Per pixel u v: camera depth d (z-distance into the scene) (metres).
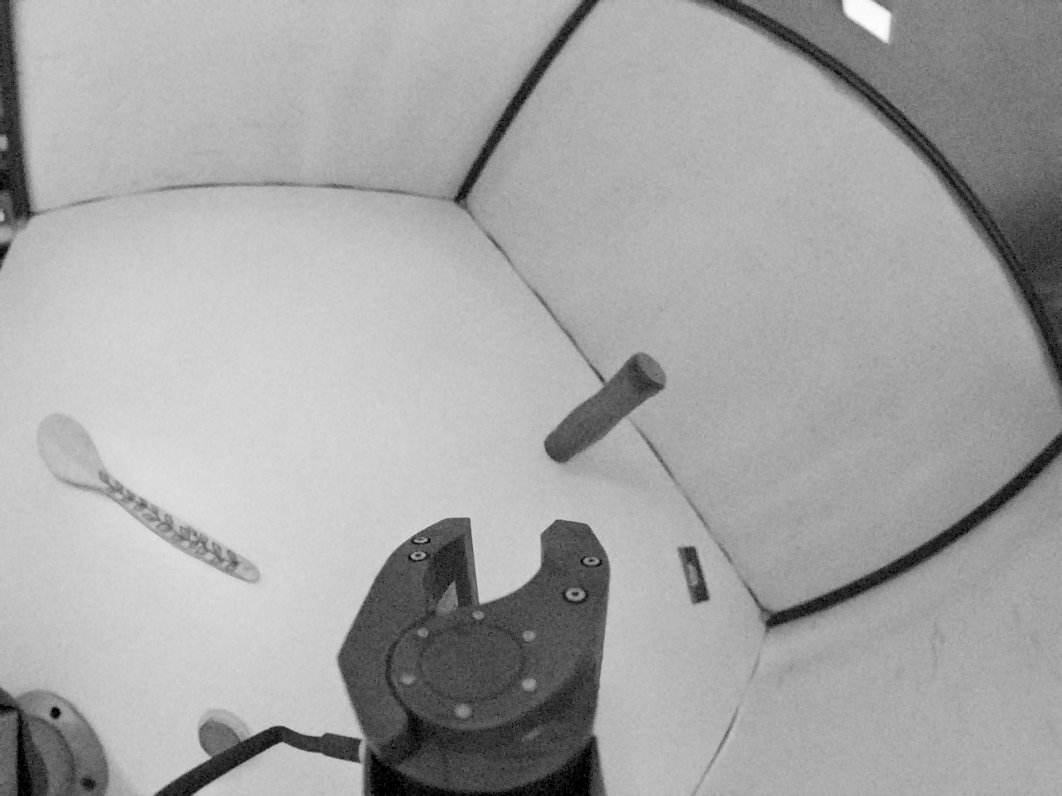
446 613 0.098
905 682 0.218
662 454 0.695
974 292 0.284
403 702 0.066
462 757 0.061
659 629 0.451
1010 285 0.232
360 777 0.187
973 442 0.314
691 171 0.539
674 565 0.543
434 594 0.127
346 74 0.459
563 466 0.545
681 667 0.426
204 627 0.197
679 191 0.561
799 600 0.544
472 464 0.462
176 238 0.370
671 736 0.345
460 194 0.856
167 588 0.193
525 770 0.058
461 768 0.057
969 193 0.240
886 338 0.402
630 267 0.659
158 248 0.344
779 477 0.553
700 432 0.638
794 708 0.339
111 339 0.254
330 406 0.397
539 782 0.056
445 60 0.544
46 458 0.144
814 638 0.447
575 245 0.721
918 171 0.300
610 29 0.537
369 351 0.473
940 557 0.332
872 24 0.757
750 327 0.539
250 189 0.509
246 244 0.445
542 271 0.781
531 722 0.067
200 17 0.207
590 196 0.667
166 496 0.235
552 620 0.096
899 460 0.410
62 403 0.183
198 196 0.430
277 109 0.437
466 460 0.460
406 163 0.716
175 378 0.294
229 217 0.450
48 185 0.180
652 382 0.421
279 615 0.246
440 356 0.541
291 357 0.400
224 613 0.216
